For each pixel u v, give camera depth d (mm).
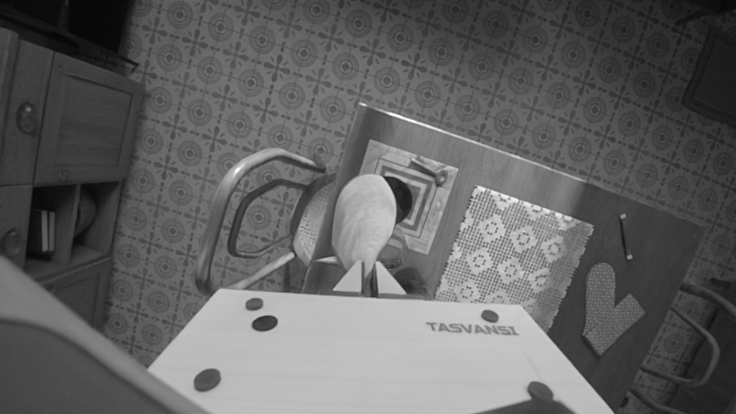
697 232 646
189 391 65
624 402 1547
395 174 620
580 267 655
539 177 624
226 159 1359
